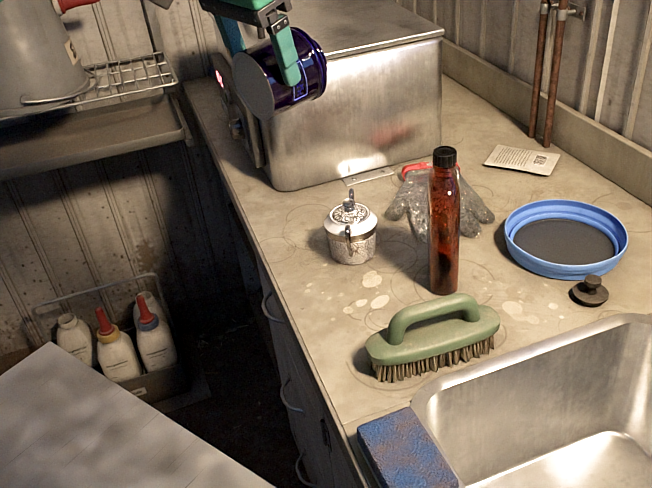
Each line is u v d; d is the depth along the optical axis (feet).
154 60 5.220
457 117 4.552
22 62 4.323
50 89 4.488
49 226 5.990
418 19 3.863
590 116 3.779
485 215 3.404
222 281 7.043
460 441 2.688
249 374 6.633
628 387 2.876
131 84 5.568
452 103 4.764
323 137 3.745
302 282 3.130
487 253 3.194
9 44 4.246
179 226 6.484
